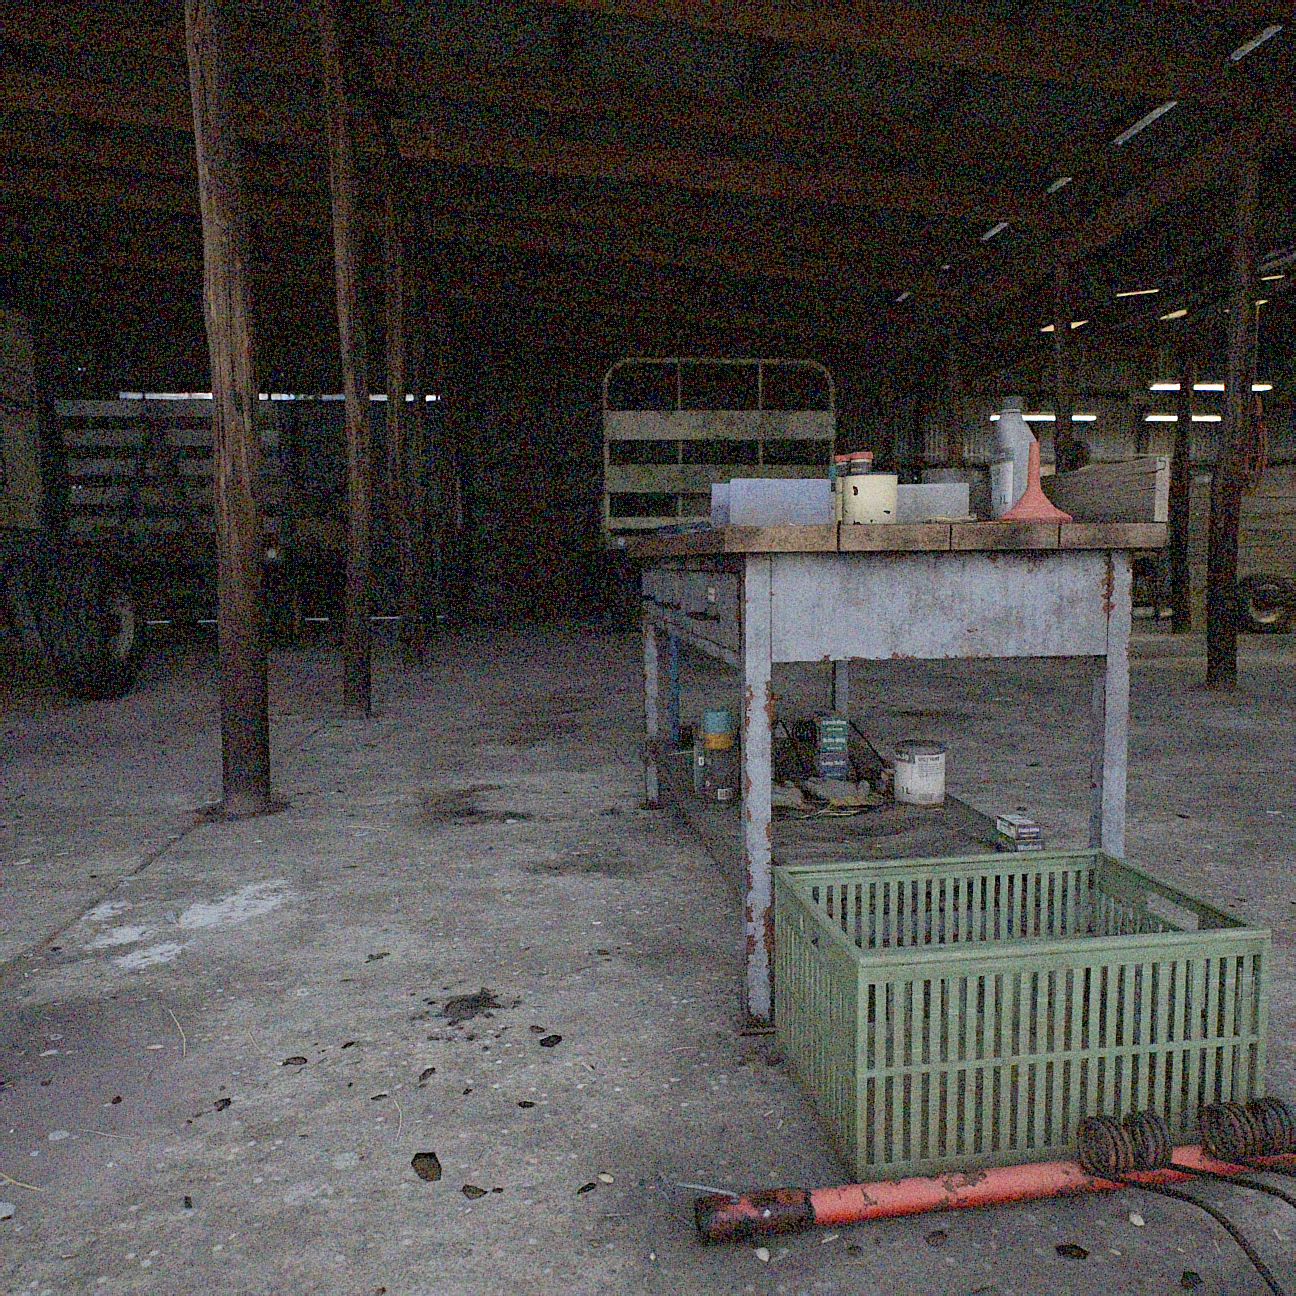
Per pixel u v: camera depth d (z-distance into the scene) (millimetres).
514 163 6691
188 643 9915
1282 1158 1191
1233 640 5583
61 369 13278
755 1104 1397
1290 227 9175
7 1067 1526
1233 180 7406
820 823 2084
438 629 11602
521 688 6085
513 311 11275
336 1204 1190
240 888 2361
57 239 9792
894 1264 1077
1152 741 4086
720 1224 1078
